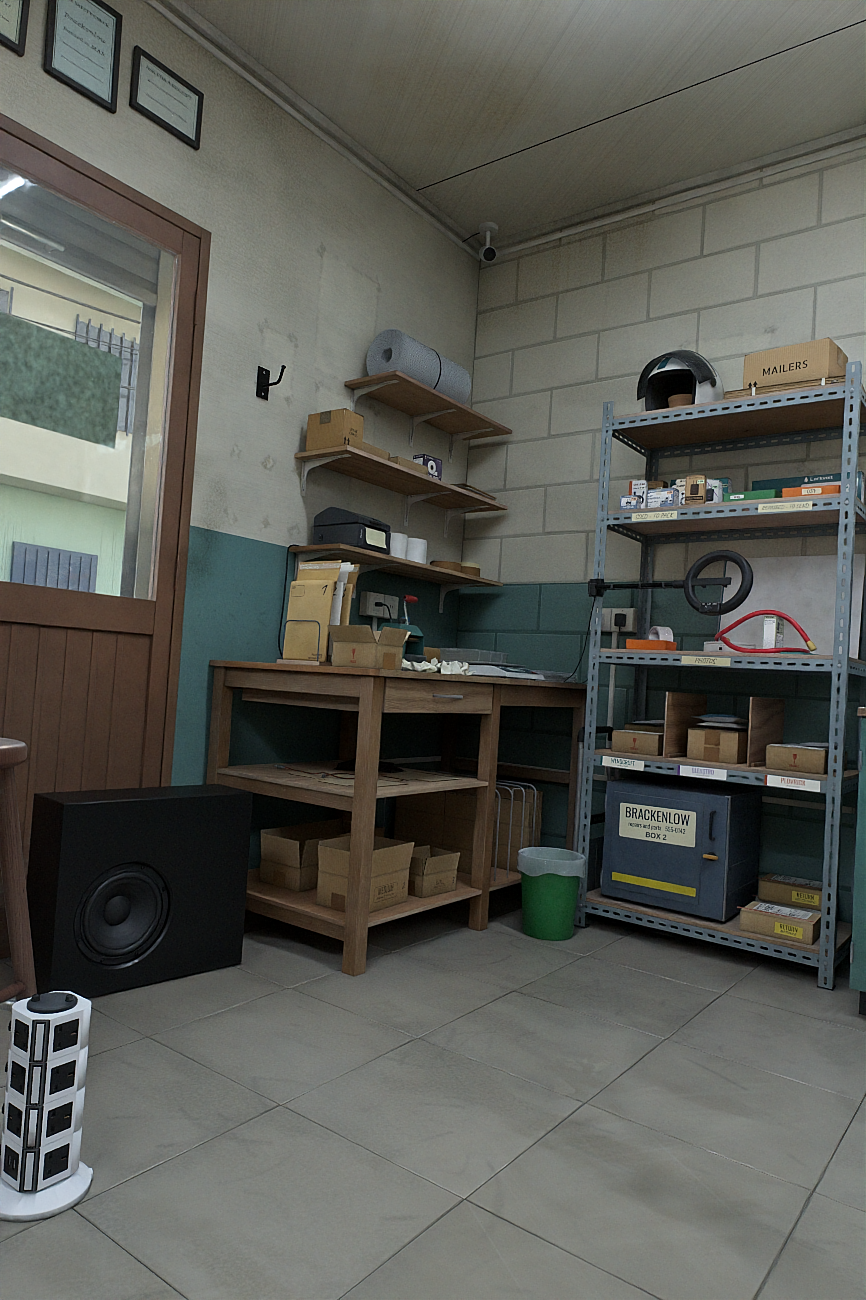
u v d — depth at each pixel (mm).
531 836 2953
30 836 1996
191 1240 1152
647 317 3237
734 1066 1803
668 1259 1173
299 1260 1125
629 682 3181
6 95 2083
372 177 3147
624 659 2751
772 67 2570
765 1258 1188
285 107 2794
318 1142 1411
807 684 2803
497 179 3230
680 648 3072
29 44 2124
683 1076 1740
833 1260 1193
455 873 2633
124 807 1986
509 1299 1078
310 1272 1104
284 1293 1064
